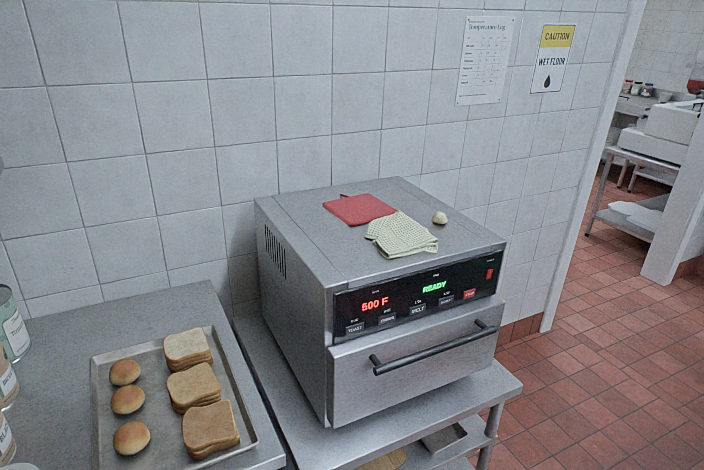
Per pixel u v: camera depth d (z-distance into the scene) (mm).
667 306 3149
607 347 2750
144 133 1337
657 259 3365
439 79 1724
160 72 1288
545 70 1945
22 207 1275
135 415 1086
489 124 1935
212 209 1532
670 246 3265
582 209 2480
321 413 1264
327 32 1455
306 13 1401
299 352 1347
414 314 1216
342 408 1193
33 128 1208
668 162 3386
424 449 1561
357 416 1237
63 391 1146
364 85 1593
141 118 1316
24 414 1081
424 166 1871
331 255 1177
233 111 1426
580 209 2471
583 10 1903
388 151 1758
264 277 1562
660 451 2119
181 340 1245
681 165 3105
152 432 1046
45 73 1170
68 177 1295
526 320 2738
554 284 2675
